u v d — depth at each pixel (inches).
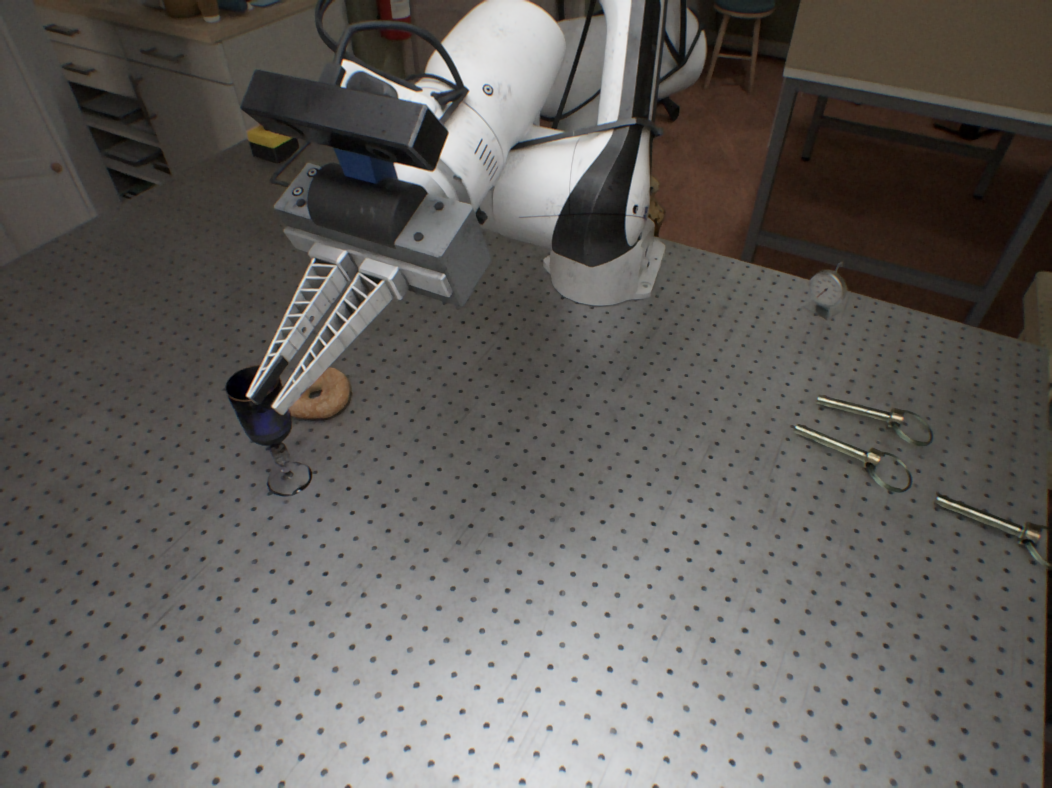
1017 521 30.50
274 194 51.02
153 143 100.38
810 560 29.04
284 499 31.12
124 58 90.73
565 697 24.90
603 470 32.46
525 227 22.05
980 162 135.15
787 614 27.27
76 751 23.40
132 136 101.89
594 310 41.22
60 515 30.38
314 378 16.71
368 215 16.58
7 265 44.28
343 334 16.83
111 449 33.16
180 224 47.94
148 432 34.12
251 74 86.03
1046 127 74.88
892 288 104.49
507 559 28.99
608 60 20.45
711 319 40.68
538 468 32.52
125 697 24.74
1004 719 24.37
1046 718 56.18
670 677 25.44
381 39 101.65
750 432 34.25
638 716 24.43
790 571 28.65
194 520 30.26
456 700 24.79
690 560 29.18
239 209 49.44
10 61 74.52
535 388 36.39
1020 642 26.44
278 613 27.15
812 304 41.71
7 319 40.28
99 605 27.31
